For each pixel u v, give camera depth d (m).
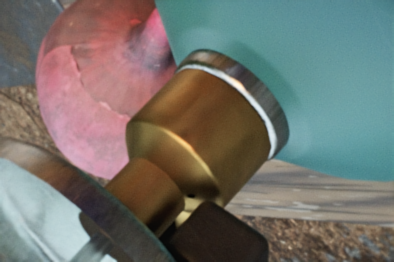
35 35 2.115
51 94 0.398
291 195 0.478
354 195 0.442
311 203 0.471
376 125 0.271
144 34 0.371
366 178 0.302
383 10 0.252
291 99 0.268
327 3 0.255
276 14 0.260
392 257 1.813
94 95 0.388
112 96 0.387
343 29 0.256
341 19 0.255
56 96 0.396
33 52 2.178
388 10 0.252
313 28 0.258
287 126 0.275
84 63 0.390
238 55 0.269
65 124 0.397
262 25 0.263
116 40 0.386
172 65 0.388
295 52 0.262
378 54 0.257
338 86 0.264
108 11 0.397
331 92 0.265
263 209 0.506
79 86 0.390
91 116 0.390
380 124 0.270
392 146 0.278
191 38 0.279
